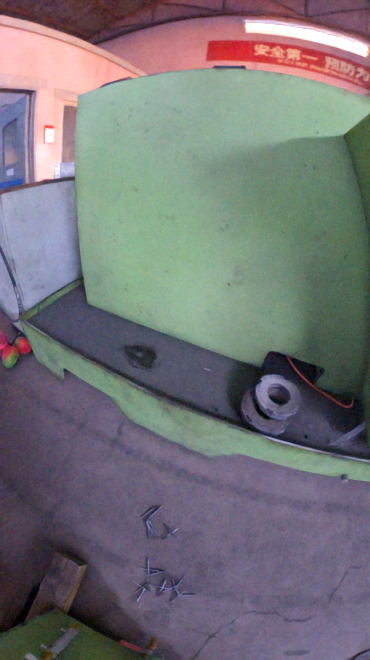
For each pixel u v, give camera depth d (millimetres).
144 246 701
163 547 437
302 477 642
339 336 578
